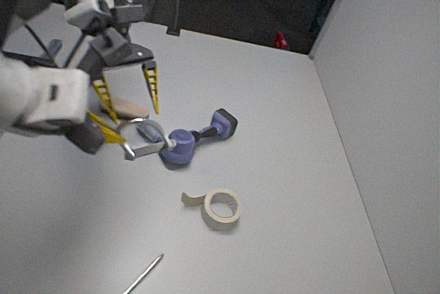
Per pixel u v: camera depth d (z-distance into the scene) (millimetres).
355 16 1126
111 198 762
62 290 609
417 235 710
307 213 852
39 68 377
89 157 829
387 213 814
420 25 802
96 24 560
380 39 959
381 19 970
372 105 947
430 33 765
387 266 785
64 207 722
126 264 666
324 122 1139
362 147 964
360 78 1033
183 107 1037
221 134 945
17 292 591
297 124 1100
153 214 756
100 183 783
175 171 856
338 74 1183
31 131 374
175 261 692
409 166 765
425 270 675
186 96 1078
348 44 1144
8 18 333
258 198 852
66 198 738
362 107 996
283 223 815
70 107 362
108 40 406
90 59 417
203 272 688
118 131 549
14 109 346
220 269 700
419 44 795
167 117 990
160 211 766
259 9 3407
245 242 757
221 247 736
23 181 744
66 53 1102
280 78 1276
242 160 933
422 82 765
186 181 841
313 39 3182
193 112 1031
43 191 738
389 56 904
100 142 447
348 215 876
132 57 593
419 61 786
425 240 686
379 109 911
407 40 841
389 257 783
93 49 418
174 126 970
